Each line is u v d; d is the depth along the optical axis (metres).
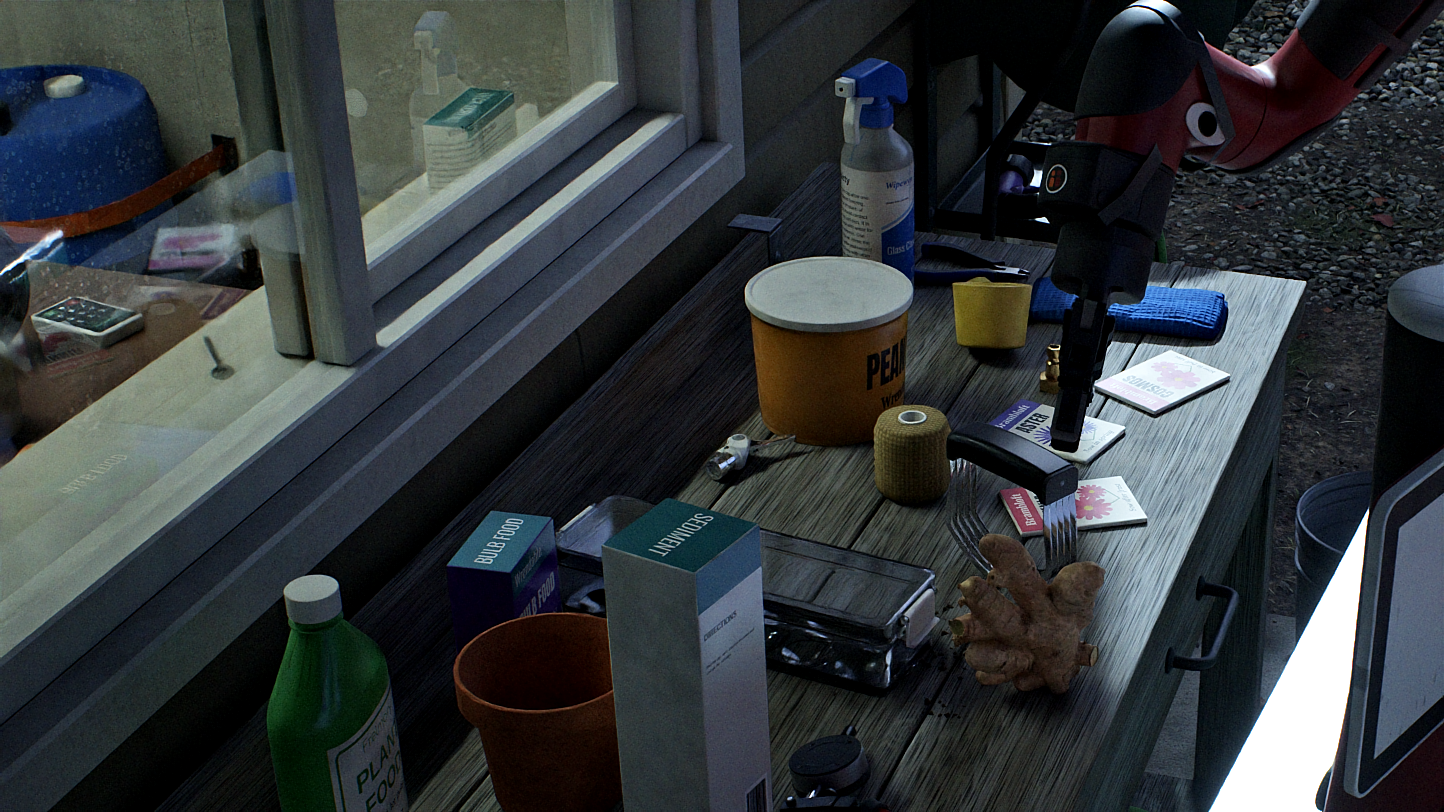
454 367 1.883
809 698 1.761
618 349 2.218
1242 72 1.829
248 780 1.568
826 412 2.105
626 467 2.076
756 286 2.123
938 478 2.026
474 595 1.693
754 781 1.559
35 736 1.410
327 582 1.452
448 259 1.973
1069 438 1.738
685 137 2.326
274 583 1.638
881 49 2.874
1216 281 2.490
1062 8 2.917
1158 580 1.933
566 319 2.043
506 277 1.992
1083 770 1.691
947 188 3.217
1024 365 2.290
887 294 2.117
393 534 1.846
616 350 2.214
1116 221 1.765
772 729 1.723
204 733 1.620
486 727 1.556
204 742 1.621
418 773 1.658
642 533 1.467
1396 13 1.792
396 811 1.536
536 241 2.037
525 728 1.546
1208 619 2.674
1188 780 2.784
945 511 2.025
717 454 2.081
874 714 1.745
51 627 1.450
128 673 1.482
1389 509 1.001
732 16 2.352
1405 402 1.080
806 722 1.733
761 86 2.482
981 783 1.672
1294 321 2.441
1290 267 4.743
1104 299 1.746
